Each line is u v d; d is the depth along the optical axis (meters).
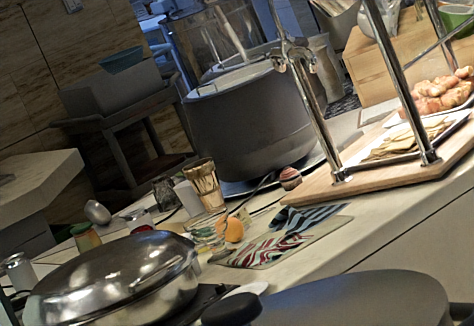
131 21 6.751
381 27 3.405
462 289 3.445
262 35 6.933
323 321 0.904
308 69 3.471
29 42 6.401
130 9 6.751
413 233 3.352
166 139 6.841
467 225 3.468
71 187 6.498
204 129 4.009
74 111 6.377
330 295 0.959
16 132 6.336
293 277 3.146
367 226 3.319
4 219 5.218
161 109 6.832
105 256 3.136
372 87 4.588
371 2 3.389
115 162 6.654
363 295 0.942
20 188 5.407
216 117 3.976
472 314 0.989
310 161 4.133
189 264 3.145
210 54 6.781
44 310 3.058
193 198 3.987
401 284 0.952
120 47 6.704
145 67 6.352
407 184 3.545
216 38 6.763
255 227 3.678
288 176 3.905
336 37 5.283
